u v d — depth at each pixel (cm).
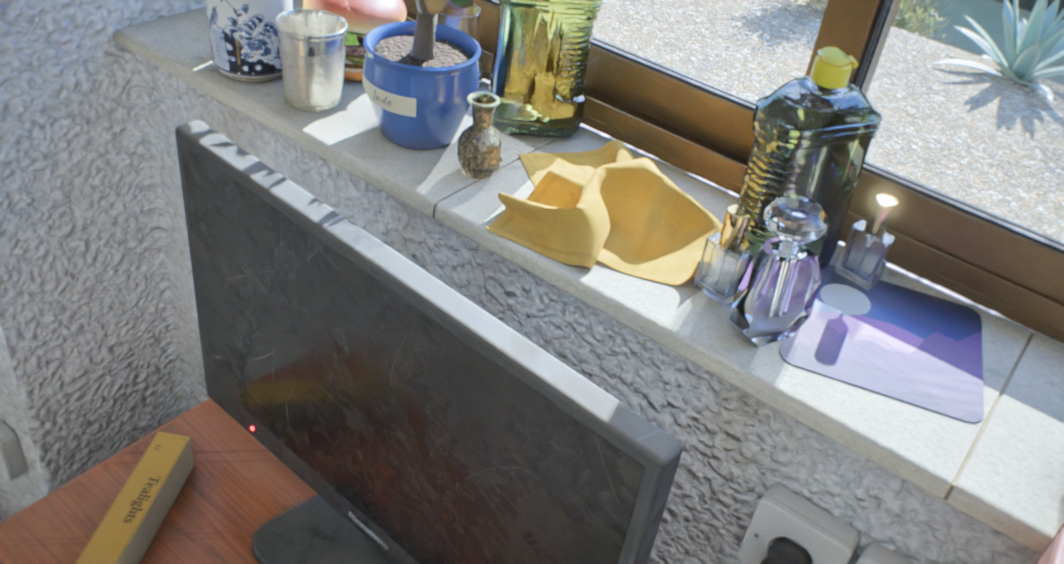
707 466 87.4
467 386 66.5
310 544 92.2
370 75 93.4
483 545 73.8
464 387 66.8
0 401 131.4
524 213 88.7
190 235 86.4
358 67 108.2
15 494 148.2
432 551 79.7
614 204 90.9
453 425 69.7
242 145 110.6
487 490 70.2
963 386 78.3
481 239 88.5
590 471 61.1
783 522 80.6
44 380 127.1
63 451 135.5
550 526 66.6
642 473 57.8
